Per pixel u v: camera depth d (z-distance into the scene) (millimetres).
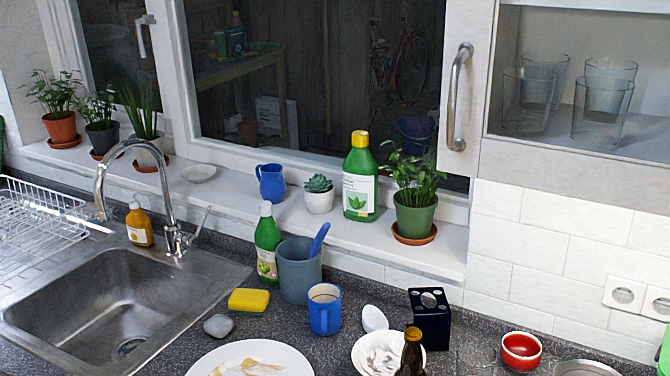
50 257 1620
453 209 1440
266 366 1208
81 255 1615
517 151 736
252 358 1221
